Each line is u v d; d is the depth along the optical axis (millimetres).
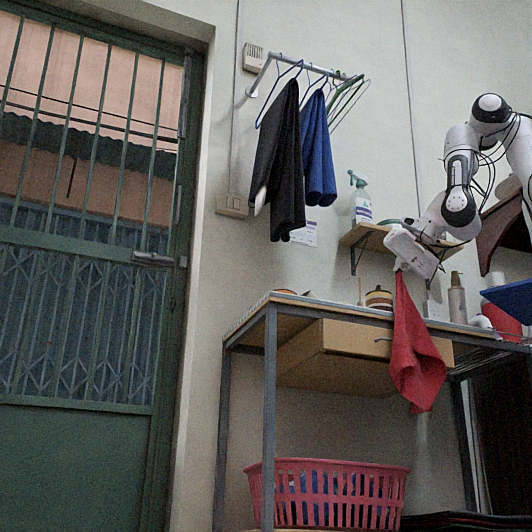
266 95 2689
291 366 1966
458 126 2101
